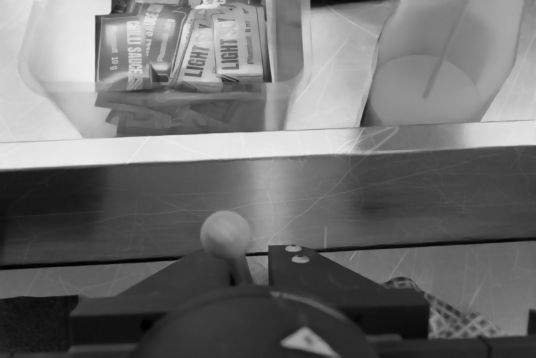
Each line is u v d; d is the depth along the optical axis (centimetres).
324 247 36.2
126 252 34.6
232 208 30.0
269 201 29.5
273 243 35.0
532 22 46.6
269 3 46.8
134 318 11.4
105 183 26.5
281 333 7.9
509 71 27.3
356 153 25.8
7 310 32.6
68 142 25.6
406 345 10.9
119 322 11.4
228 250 12.2
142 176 26.2
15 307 32.9
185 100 36.1
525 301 35.3
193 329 8.5
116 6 40.9
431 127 26.6
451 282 35.8
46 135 40.2
